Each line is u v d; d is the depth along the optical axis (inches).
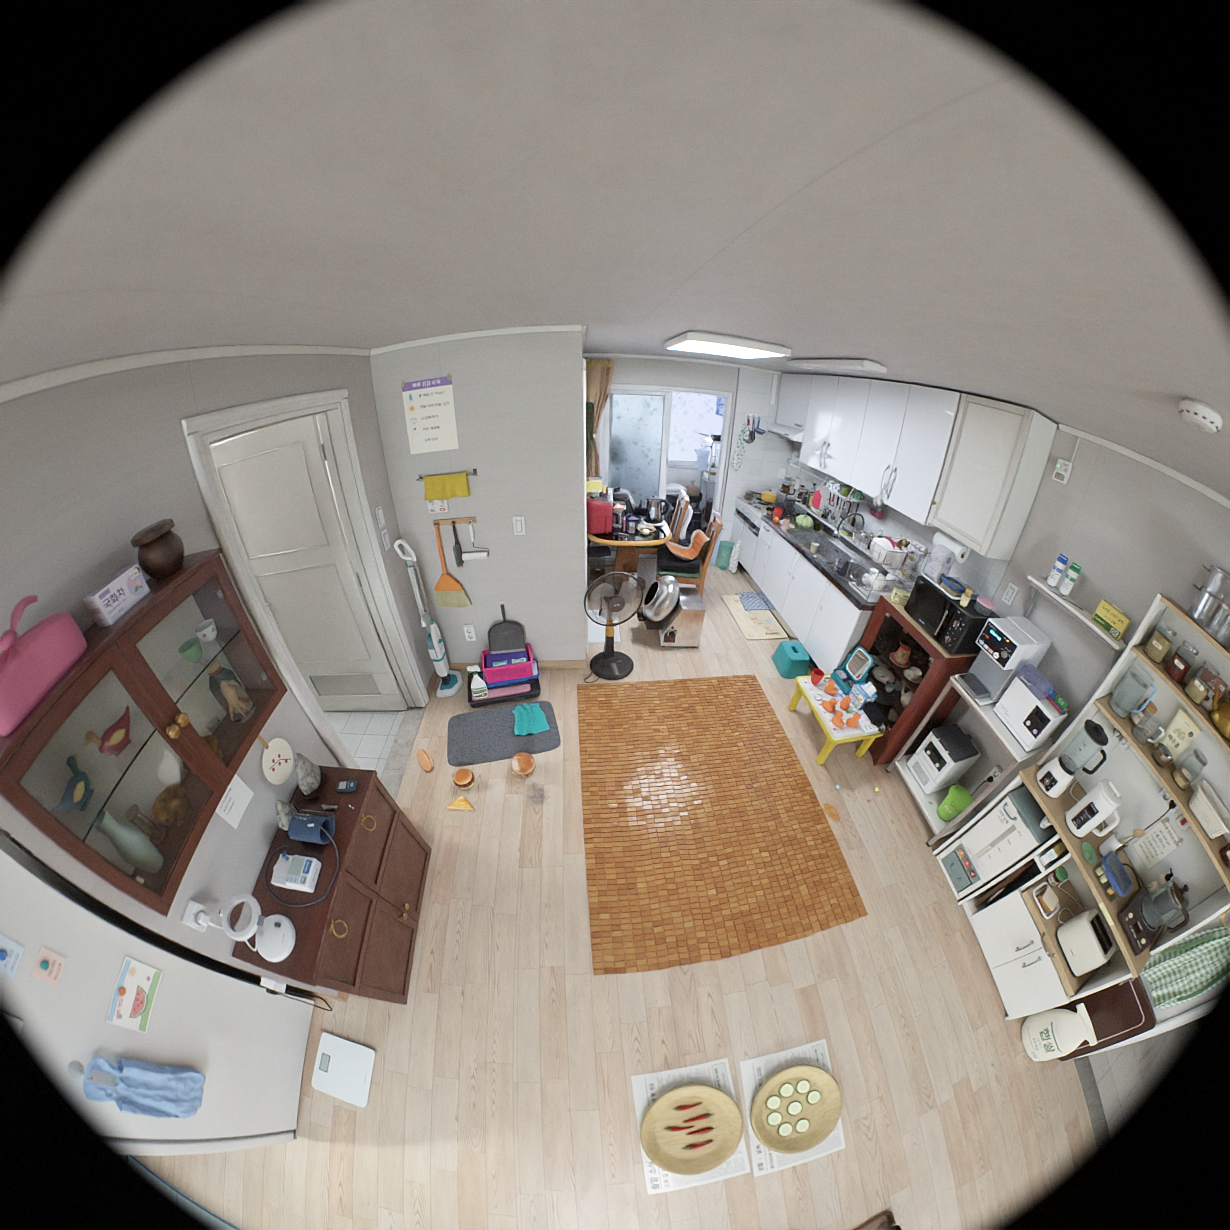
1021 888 38.00
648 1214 17.20
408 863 56.38
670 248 23.22
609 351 115.75
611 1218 16.76
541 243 22.32
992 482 52.28
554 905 61.73
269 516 62.48
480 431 75.23
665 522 141.91
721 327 57.60
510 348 65.16
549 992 48.59
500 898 62.11
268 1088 19.99
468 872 65.78
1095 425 26.42
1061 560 42.21
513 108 6.36
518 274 30.21
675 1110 31.91
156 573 21.25
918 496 74.40
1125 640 30.85
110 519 17.26
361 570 74.90
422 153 8.27
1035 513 49.50
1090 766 36.44
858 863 64.80
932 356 37.98
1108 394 15.32
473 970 50.47
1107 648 35.29
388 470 77.60
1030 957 30.06
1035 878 35.73
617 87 5.44
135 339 12.16
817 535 129.27
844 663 95.96
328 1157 17.04
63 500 11.66
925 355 39.01
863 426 89.74
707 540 127.61
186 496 26.75
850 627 91.74
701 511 210.63
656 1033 42.98
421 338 60.43
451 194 12.73
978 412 51.15
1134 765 26.93
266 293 18.00
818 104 4.53
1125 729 27.14
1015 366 25.00
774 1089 32.71
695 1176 22.23
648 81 5.04
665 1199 19.29
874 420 84.56
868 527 108.64
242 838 32.90
